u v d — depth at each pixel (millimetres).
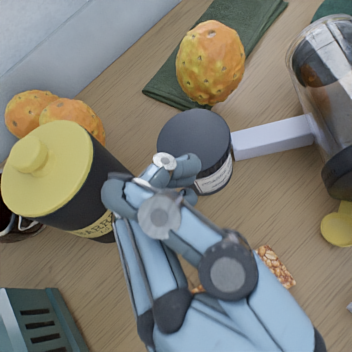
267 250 258
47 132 254
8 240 320
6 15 364
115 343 278
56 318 270
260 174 308
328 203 273
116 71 466
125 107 421
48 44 391
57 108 302
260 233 280
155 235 106
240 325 97
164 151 267
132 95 428
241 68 279
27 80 402
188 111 280
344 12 335
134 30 468
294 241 267
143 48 470
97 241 324
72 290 318
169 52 445
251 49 386
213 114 268
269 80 359
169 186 186
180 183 188
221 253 100
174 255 117
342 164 203
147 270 114
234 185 312
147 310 120
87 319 298
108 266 317
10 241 325
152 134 382
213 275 100
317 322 235
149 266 113
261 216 287
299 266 257
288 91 343
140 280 129
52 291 299
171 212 104
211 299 104
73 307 309
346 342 223
